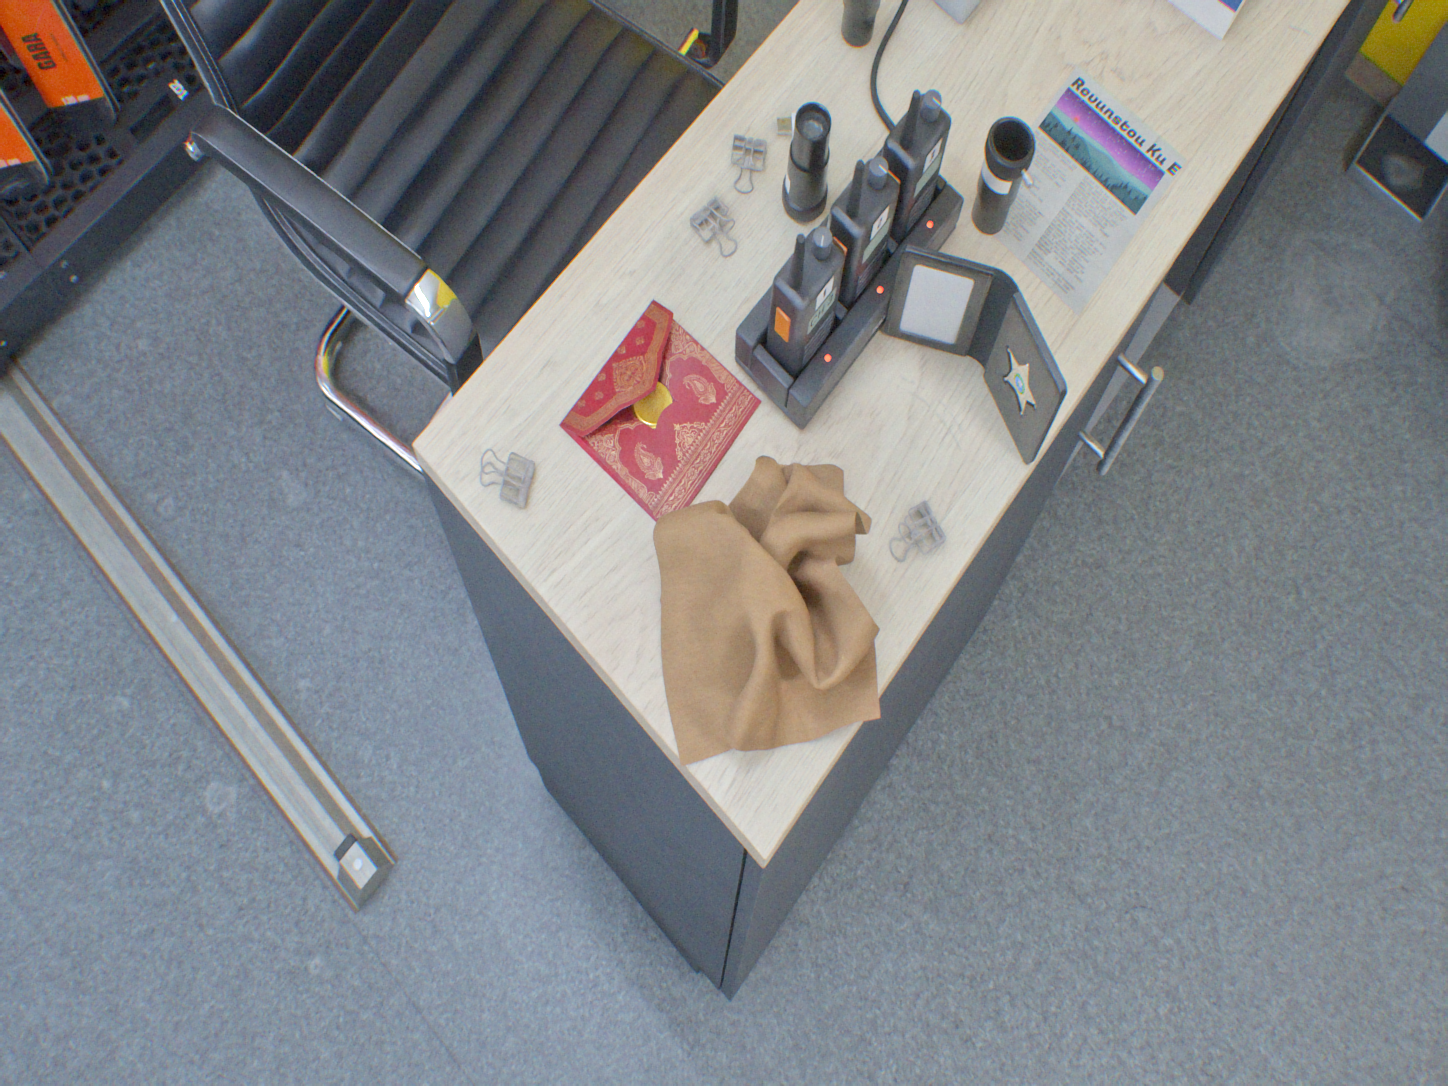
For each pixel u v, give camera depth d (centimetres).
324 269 155.8
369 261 129.3
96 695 180.8
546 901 173.7
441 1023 168.0
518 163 161.2
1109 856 178.7
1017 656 187.9
